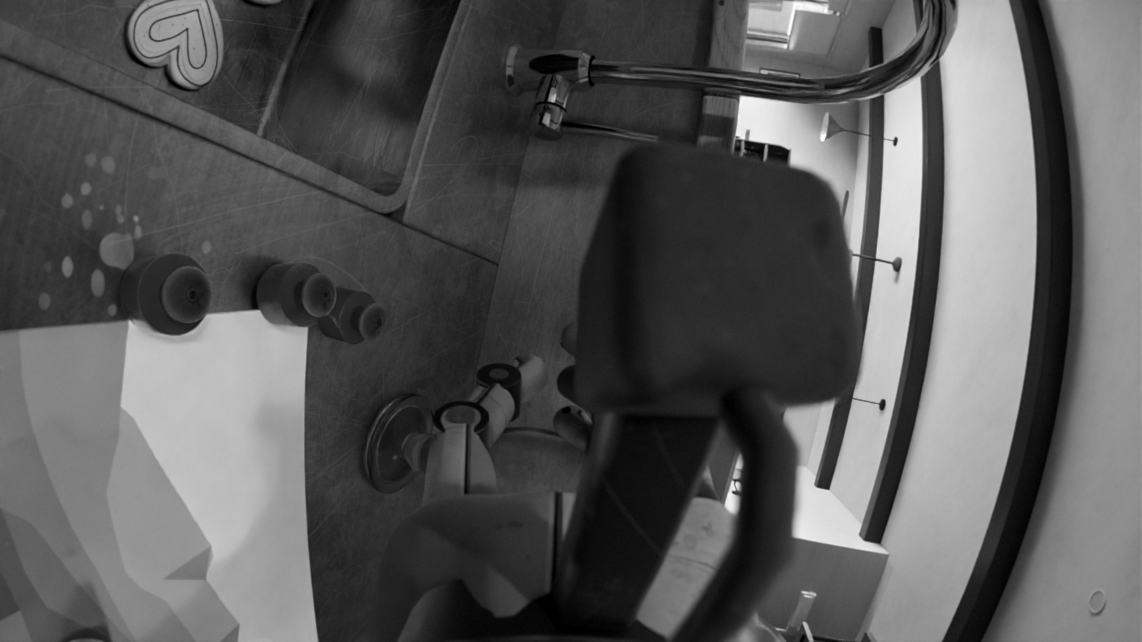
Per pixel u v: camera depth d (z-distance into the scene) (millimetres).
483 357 470
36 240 97
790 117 5026
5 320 89
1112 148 937
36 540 95
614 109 450
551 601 58
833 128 3617
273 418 224
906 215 3185
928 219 2560
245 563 208
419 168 314
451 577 66
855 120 4779
